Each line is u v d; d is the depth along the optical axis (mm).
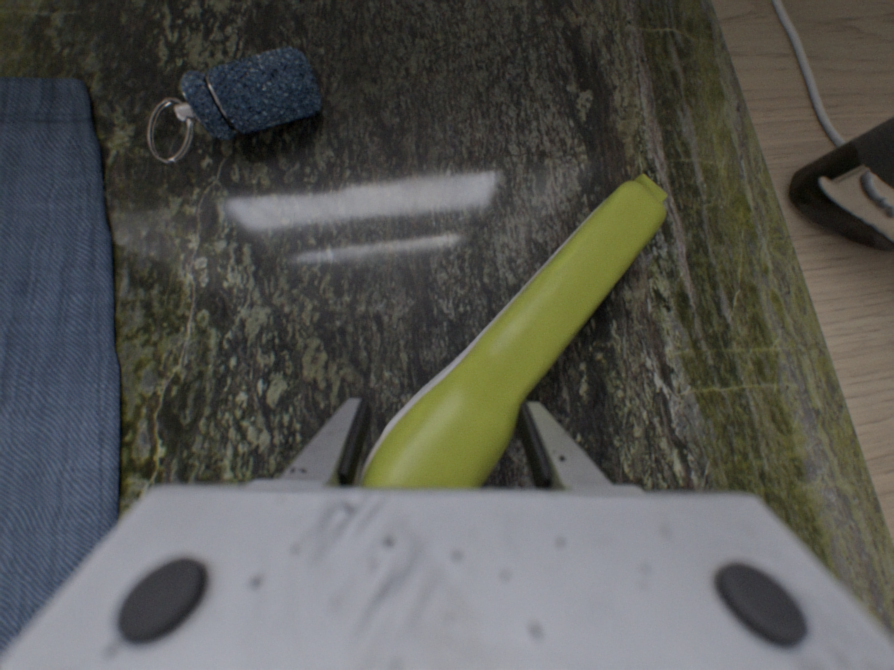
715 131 179
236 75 134
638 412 152
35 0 158
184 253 146
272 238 150
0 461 125
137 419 134
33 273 137
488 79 173
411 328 149
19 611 119
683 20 190
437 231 157
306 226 152
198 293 144
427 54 172
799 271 170
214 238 148
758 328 163
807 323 166
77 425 129
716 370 158
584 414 149
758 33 195
